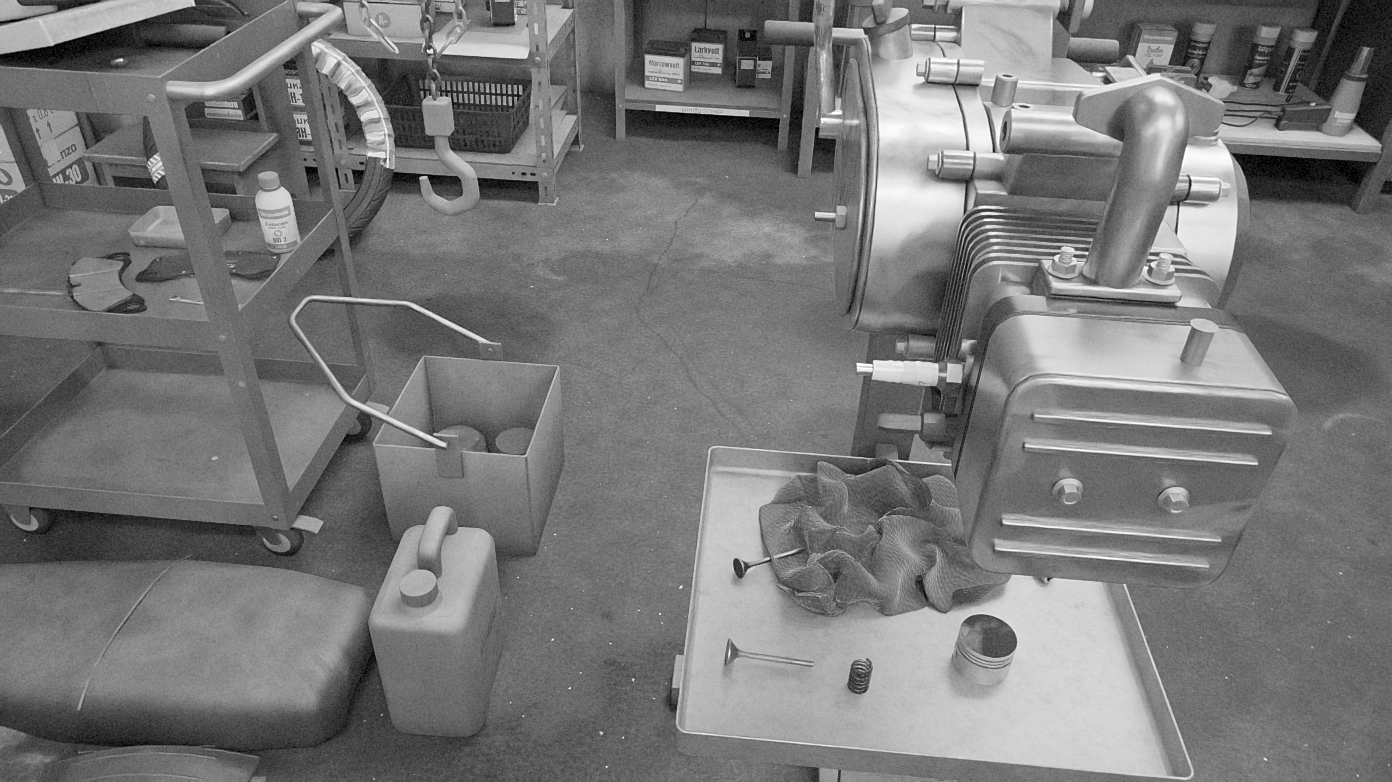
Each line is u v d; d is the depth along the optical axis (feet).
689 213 9.138
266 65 4.067
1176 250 1.629
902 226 1.857
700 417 6.570
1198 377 1.307
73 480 5.373
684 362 7.103
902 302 1.942
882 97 2.000
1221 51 10.912
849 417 6.623
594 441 6.323
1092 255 1.461
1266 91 10.509
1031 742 2.631
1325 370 7.292
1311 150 9.318
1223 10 10.668
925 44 2.286
